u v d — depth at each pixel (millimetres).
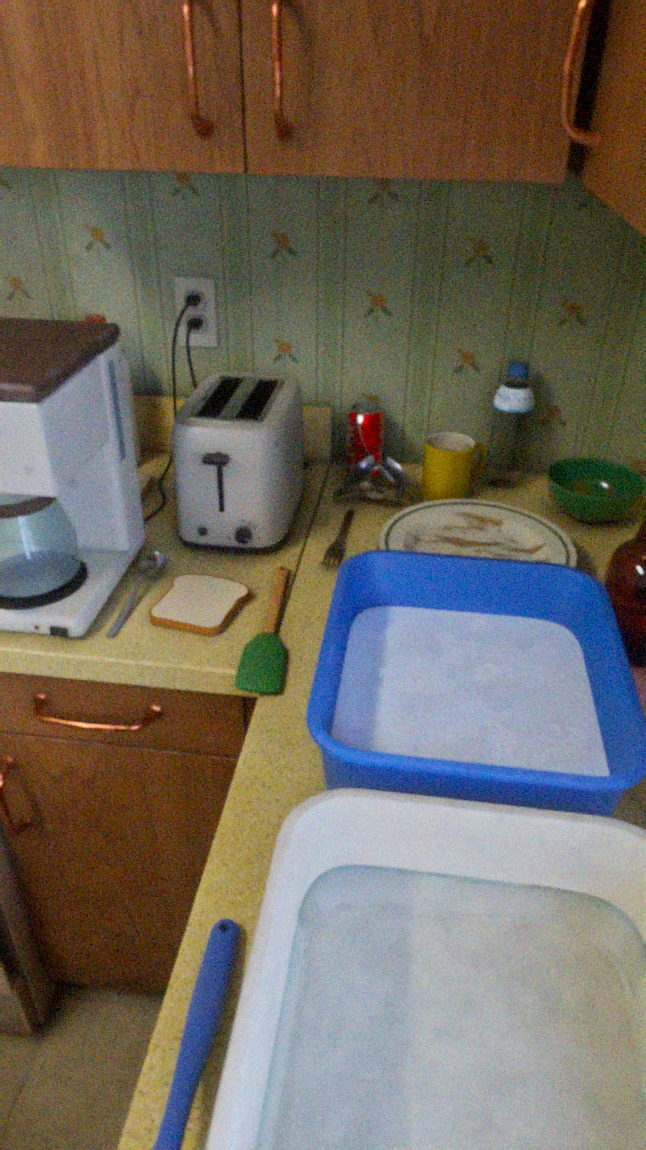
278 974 522
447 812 590
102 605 1012
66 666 954
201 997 577
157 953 1341
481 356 1301
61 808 1166
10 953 1327
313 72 852
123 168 931
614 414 1322
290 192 1207
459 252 1220
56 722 1005
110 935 1332
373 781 658
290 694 889
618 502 1170
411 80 844
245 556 1141
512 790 640
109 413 982
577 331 1259
